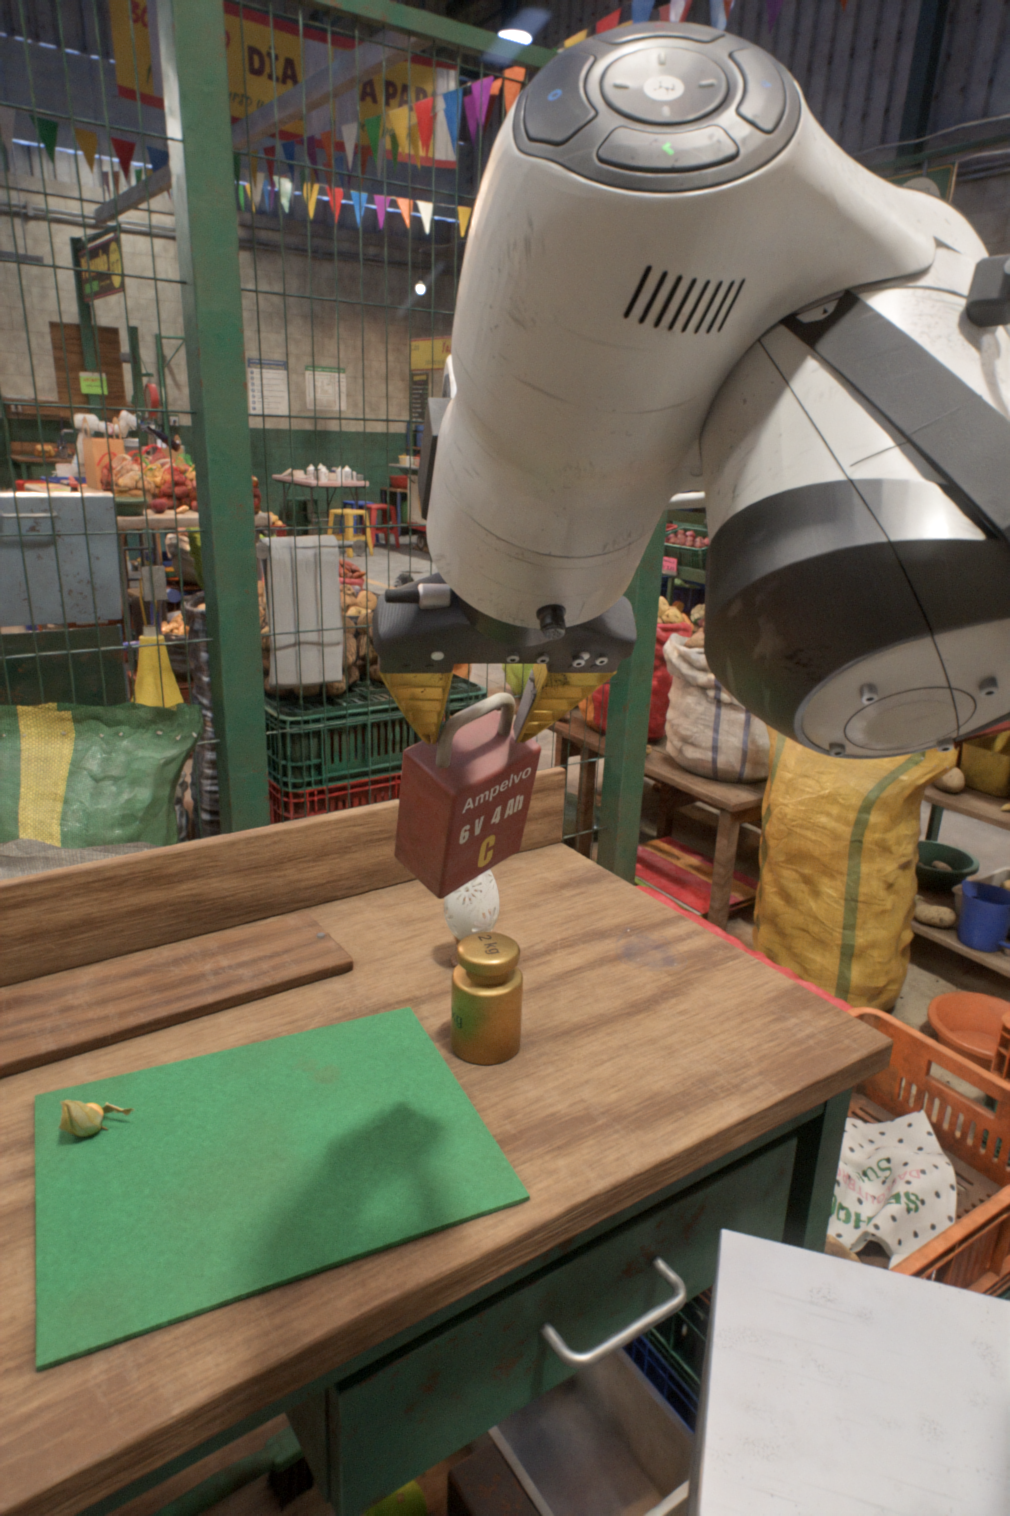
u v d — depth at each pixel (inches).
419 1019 33.81
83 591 77.87
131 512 155.48
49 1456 19.64
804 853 89.98
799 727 10.85
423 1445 26.55
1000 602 9.28
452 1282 24.19
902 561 9.28
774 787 92.97
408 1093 29.82
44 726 56.73
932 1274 45.21
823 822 88.15
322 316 433.67
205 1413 20.85
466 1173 26.76
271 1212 25.27
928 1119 59.14
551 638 14.44
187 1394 20.86
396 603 17.12
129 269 386.55
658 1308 28.73
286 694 83.00
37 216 365.23
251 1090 29.73
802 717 10.70
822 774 89.41
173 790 58.86
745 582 10.24
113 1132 27.87
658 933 40.15
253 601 70.55
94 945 36.32
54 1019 32.26
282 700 83.97
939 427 9.61
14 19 349.26
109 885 35.96
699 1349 50.01
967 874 107.17
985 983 101.43
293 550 73.83
